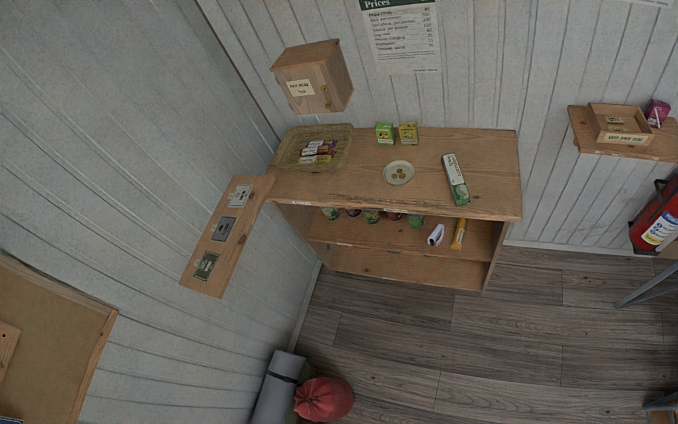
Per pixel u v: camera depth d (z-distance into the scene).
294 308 1.613
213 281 0.850
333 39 0.842
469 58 0.787
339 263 1.738
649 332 1.088
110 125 0.629
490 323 1.408
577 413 1.036
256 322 1.296
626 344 1.110
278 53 0.938
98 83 0.575
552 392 1.131
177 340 0.880
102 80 0.584
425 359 1.406
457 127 1.022
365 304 1.659
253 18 0.831
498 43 0.717
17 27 0.355
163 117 0.783
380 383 1.399
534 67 0.731
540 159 1.018
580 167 0.977
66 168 0.538
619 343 1.127
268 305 1.392
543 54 0.688
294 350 1.613
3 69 0.354
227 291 1.113
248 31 0.879
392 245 1.304
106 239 0.652
